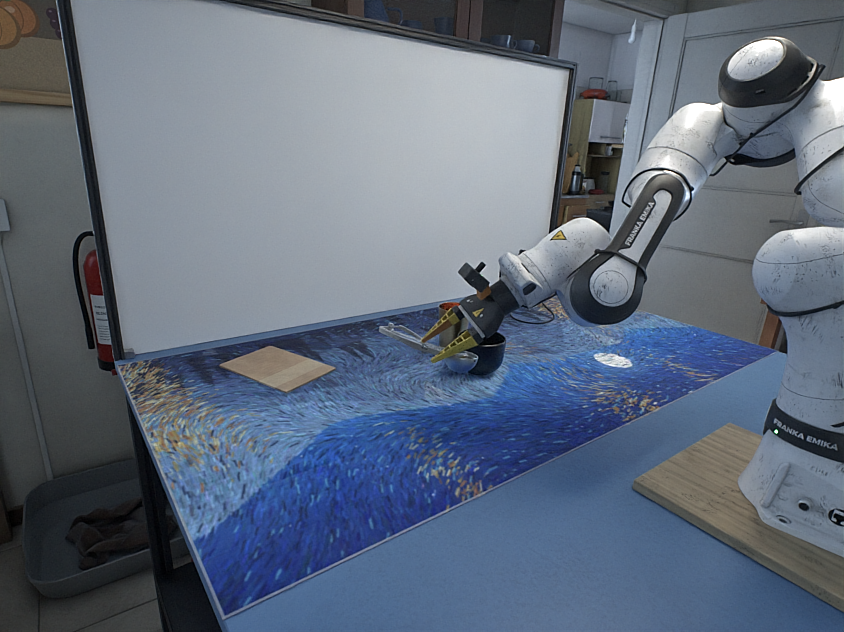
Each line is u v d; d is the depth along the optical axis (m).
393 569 0.605
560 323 1.504
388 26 1.274
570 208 5.413
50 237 1.567
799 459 0.669
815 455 0.660
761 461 0.723
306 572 0.594
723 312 2.839
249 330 1.305
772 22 2.442
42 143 1.491
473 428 0.916
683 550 0.655
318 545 0.634
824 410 0.645
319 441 0.855
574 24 5.455
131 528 1.696
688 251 2.941
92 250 1.557
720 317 2.856
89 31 0.949
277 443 0.843
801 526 0.668
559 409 0.999
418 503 0.717
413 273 1.569
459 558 0.626
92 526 1.685
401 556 0.625
